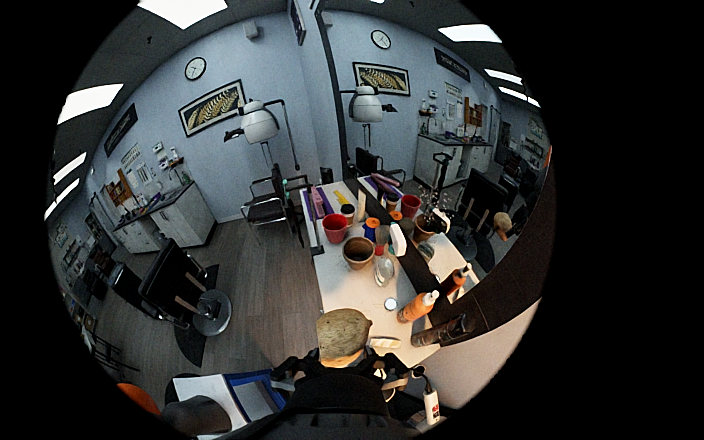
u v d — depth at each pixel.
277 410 0.261
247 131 1.184
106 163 1.161
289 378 0.078
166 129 1.398
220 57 1.042
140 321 0.766
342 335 0.137
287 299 1.209
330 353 0.125
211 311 1.080
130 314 0.777
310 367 0.094
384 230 0.464
